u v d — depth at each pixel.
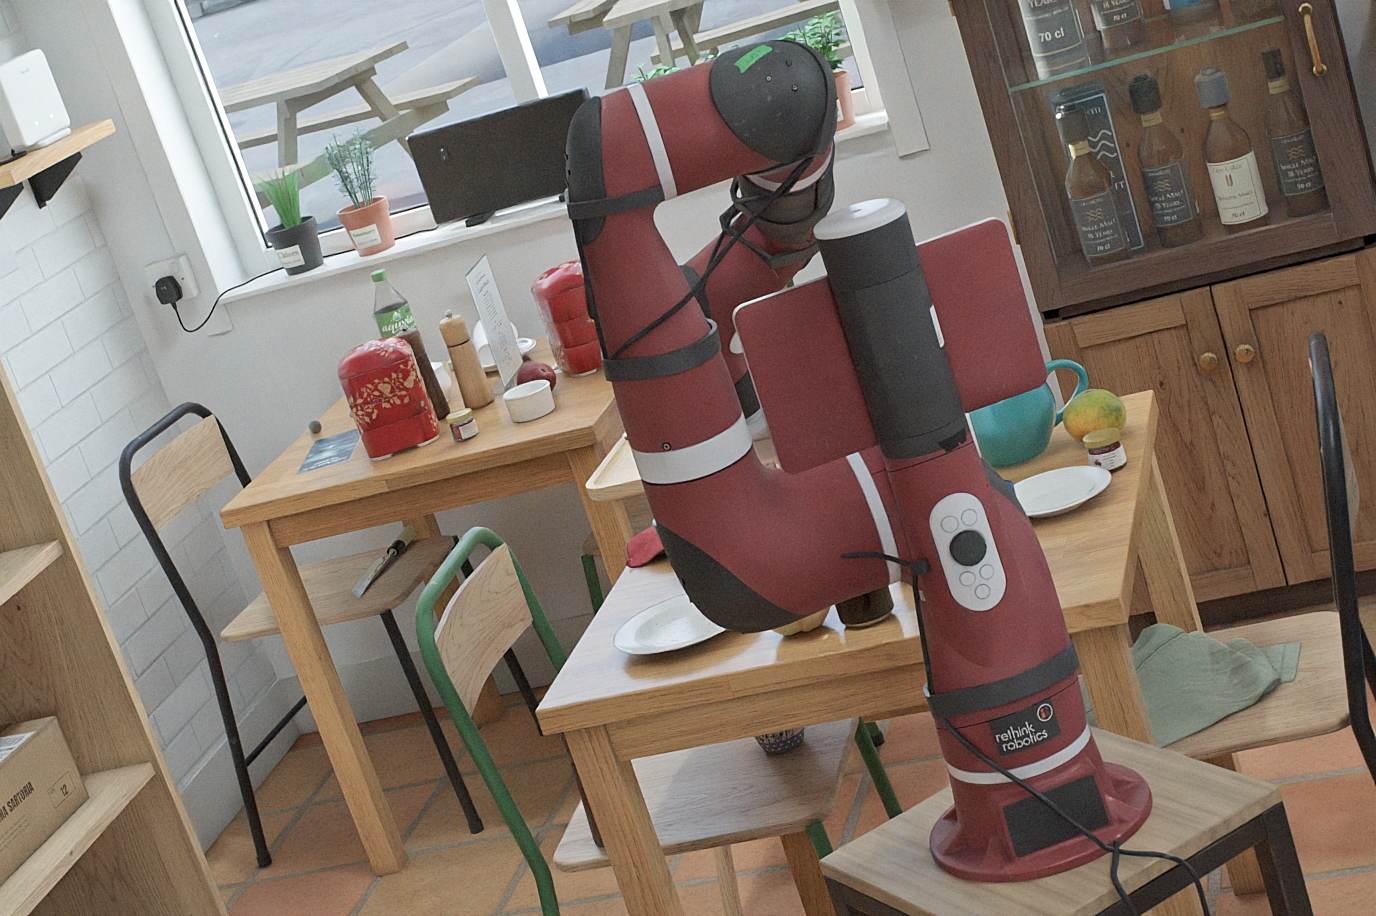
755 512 2.233
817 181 2.298
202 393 5.098
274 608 4.349
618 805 2.970
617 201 2.121
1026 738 2.227
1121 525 2.911
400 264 4.898
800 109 2.118
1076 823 2.221
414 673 4.483
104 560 4.761
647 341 2.167
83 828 3.849
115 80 4.886
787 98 2.112
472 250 4.854
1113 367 4.253
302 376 5.033
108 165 4.962
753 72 2.114
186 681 4.949
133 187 4.967
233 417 5.102
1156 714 3.068
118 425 4.915
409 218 5.001
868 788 4.218
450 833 4.585
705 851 4.181
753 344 2.186
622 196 2.120
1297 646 3.132
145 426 5.012
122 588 4.800
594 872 4.237
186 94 5.012
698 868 4.128
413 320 4.607
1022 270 4.625
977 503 2.197
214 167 5.056
